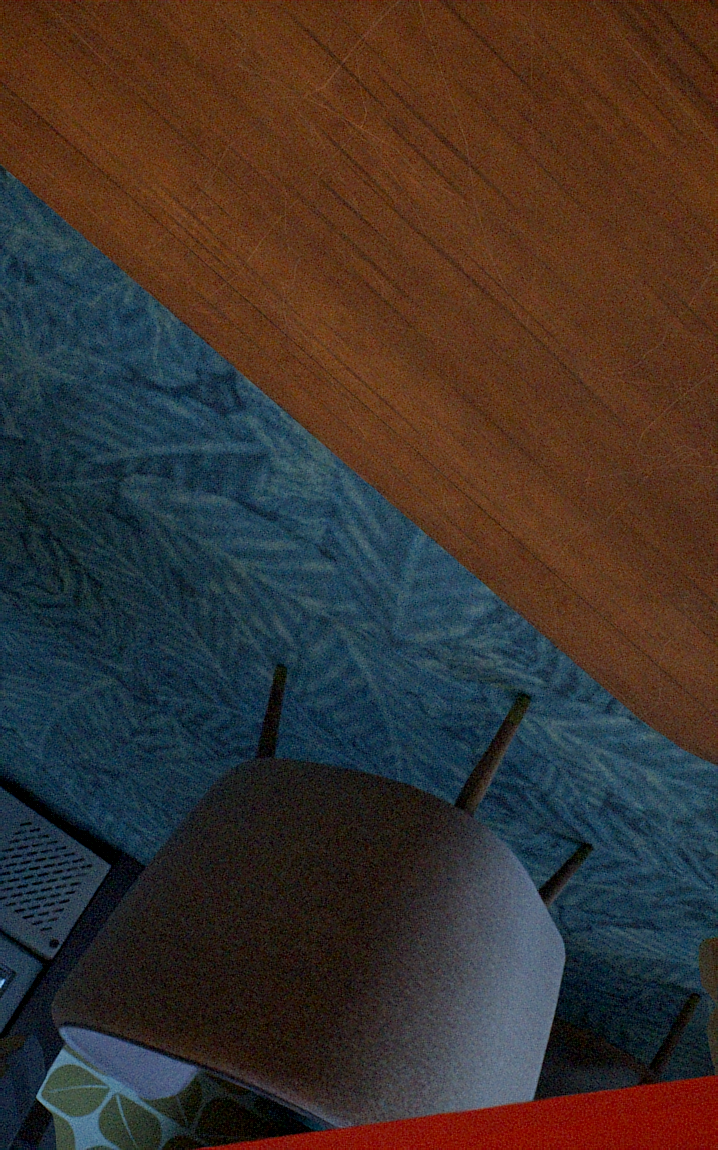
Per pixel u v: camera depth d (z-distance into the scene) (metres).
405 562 1.862
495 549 0.320
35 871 3.278
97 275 1.672
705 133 0.211
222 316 0.298
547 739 2.064
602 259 0.239
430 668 2.054
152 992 1.685
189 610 2.256
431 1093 1.634
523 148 0.228
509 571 0.324
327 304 0.280
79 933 3.291
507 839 2.397
